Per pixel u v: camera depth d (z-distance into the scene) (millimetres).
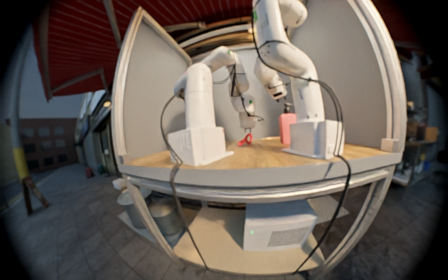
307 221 340
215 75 794
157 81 487
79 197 929
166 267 436
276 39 110
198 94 227
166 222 776
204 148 209
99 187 1598
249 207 560
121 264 316
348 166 85
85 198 982
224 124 862
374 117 109
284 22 126
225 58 297
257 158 215
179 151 225
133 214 762
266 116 764
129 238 611
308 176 137
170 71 586
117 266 283
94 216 685
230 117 839
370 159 83
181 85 258
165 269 416
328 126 124
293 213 417
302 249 349
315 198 1004
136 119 387
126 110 325
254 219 454
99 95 1718
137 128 397
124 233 649
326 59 241
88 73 583
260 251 441
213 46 978
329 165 122
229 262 398
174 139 228
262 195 177
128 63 267
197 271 444
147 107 447
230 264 383
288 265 289
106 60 679
